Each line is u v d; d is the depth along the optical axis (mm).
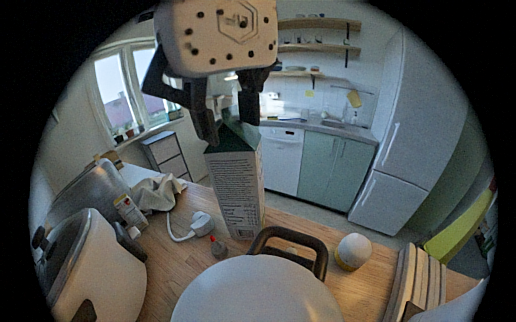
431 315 78
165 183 341
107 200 259
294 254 212
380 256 239
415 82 378
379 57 627
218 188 195
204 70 66
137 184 343
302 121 1091
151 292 204
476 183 479
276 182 1596
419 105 458
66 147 453
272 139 1231
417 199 843
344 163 1082
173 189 395
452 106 282
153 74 56
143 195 297
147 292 203
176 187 372
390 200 1005
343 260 219
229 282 141
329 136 996
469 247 858
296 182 1468
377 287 197
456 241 587
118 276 140
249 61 80
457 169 577
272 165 1464
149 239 292
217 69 71
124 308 133
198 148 1913
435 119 434
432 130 492
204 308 120
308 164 1261
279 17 678
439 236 801
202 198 391
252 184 185
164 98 75
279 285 138
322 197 1429
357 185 1145
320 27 639
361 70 817
